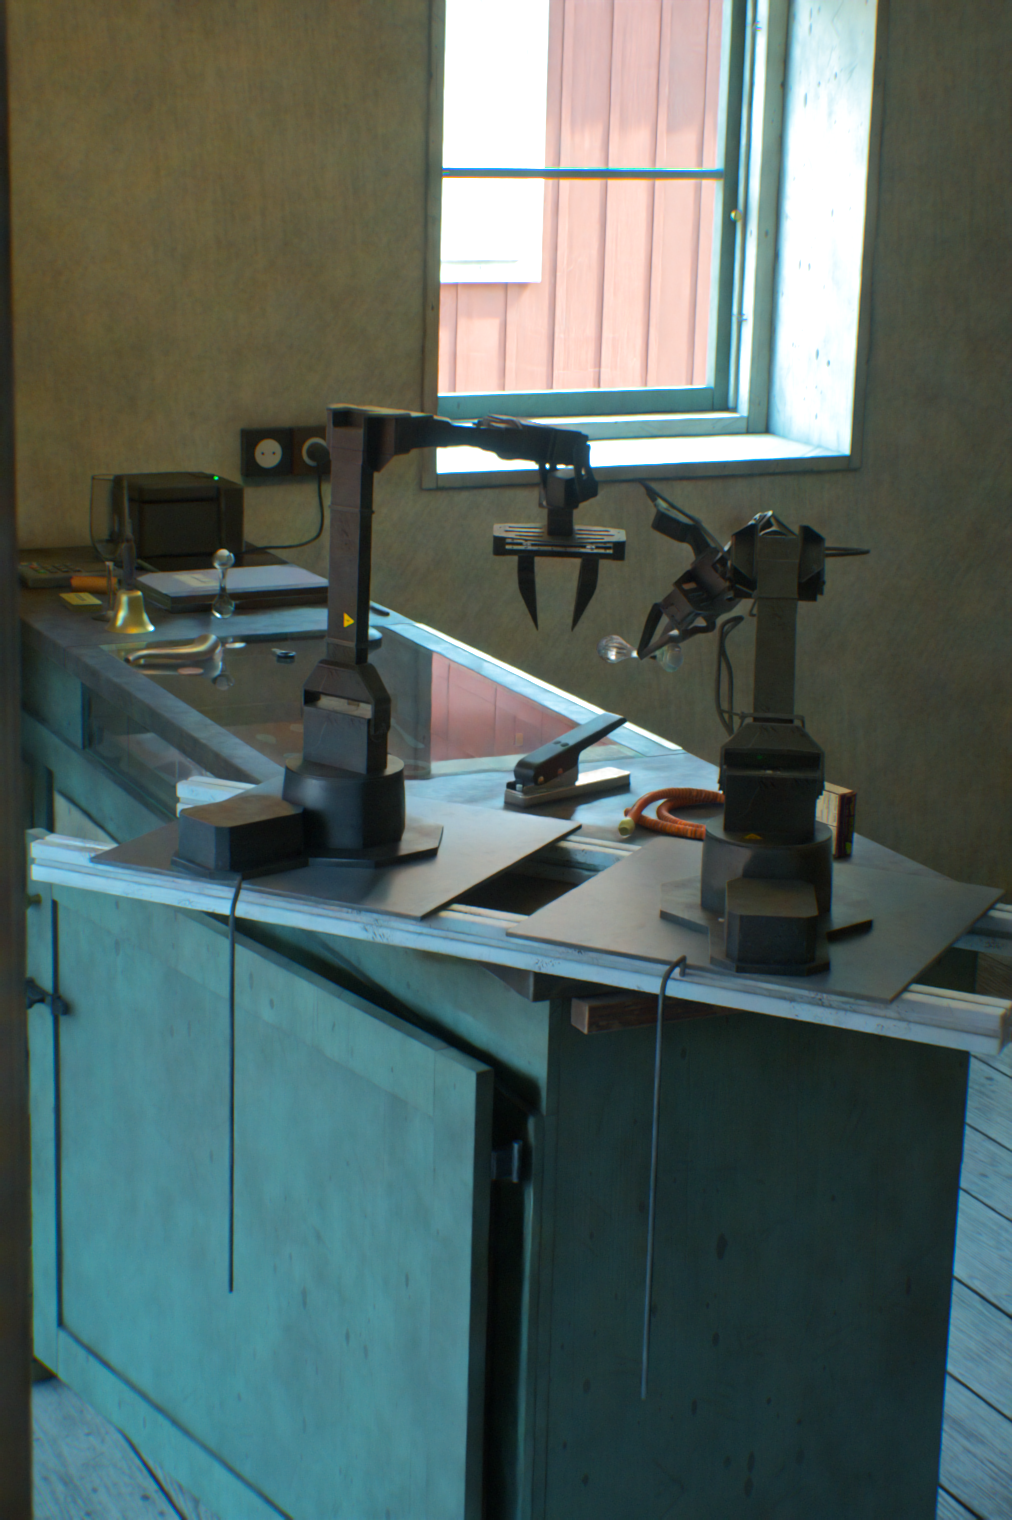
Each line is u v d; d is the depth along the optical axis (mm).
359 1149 2826
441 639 4065
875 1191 2868
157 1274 3246
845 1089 2819
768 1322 2846
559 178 5414
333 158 4795
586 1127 2688
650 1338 2783
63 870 2819
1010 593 5663
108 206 4639
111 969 3247
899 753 5635
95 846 2824
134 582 4339
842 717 5551
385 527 5005
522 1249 2709
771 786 2607
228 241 4746
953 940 2579
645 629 3184
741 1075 2756
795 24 5448
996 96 5364
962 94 5329
